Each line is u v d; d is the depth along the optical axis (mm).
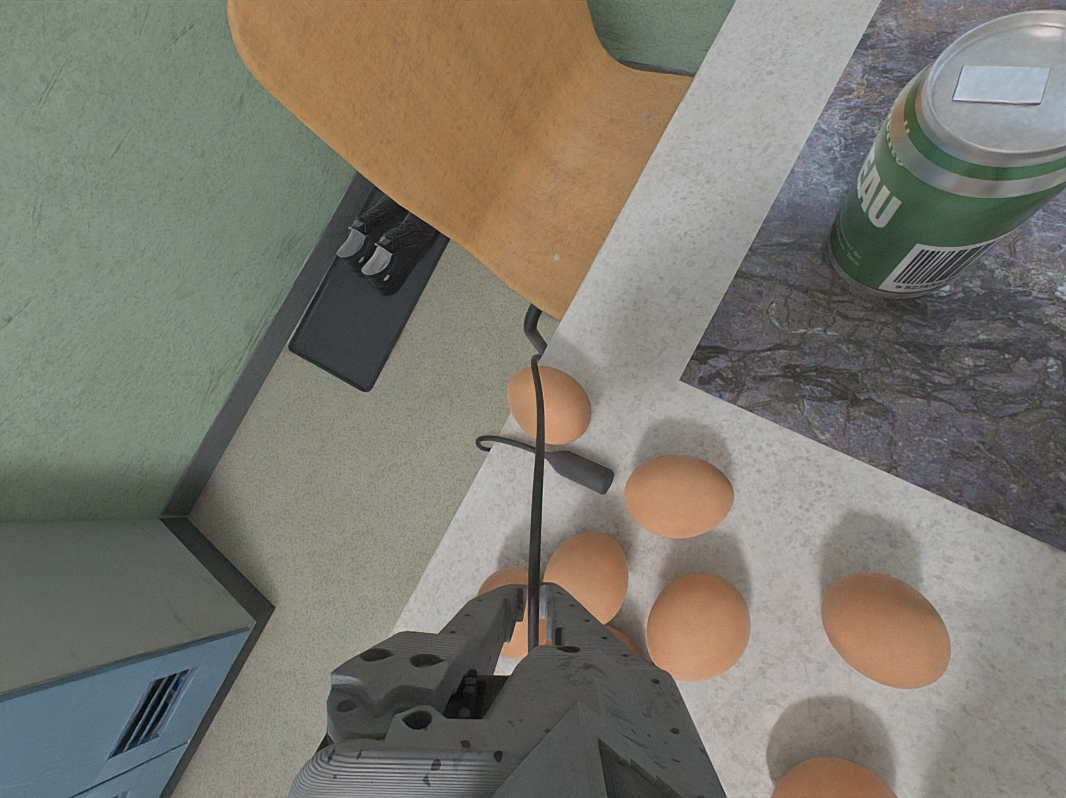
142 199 979
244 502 1333
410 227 1262
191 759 1206
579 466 276
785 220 280
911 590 196
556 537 286
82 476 1114
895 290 234
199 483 1376
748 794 228
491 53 561
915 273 215
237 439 1394
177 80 942
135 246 1004
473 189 627
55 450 1045
